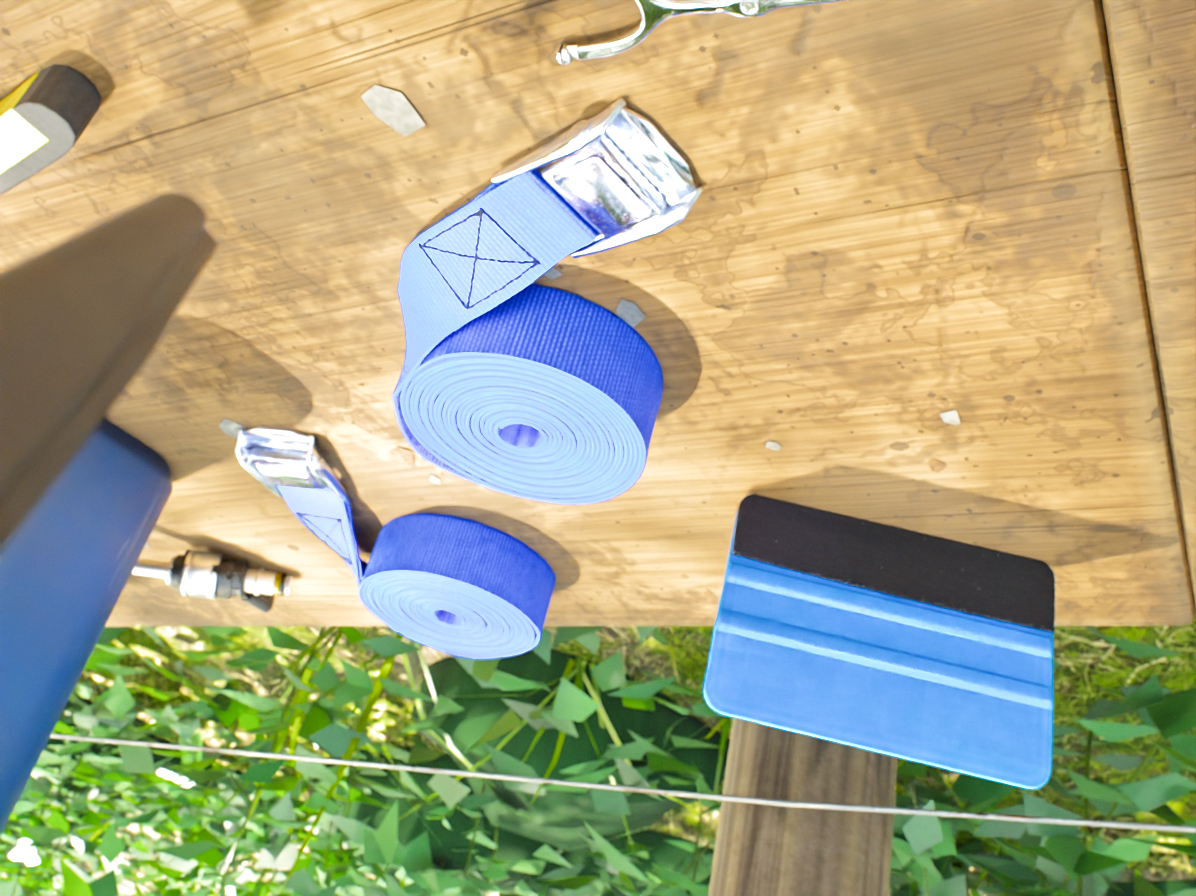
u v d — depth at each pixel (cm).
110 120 28.3
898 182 24.4
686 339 30.4
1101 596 36.5
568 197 25.7
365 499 42.5
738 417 32.8
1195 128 21.7
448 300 29.0
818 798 52.5
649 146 24.7
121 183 30.2
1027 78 21.6
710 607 43.6
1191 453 29.6
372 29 24.1
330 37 24.5
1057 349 27.5
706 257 27.6
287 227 30.2
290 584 50.3
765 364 30.5
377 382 35.6
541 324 29.1
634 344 30.3
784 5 20.8
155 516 42.6
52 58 26.9
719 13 21.9
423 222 28.8
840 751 53.7
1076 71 21.2
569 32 23.0
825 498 35.4
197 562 48.6
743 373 31.1
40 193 31.4
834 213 25.5
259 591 49.5
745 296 28.5
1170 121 21.7
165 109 27.5
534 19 23.0
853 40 21.7
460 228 27.7
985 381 29.1
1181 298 25.3
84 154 29.6
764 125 23.9
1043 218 24.3
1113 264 24.9
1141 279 25.5
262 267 31.9
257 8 24.3
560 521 40.5
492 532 41.9
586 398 29.3
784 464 34.3
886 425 31.6
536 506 40.0
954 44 21.3
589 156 24.6
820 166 24.5
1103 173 23.0
